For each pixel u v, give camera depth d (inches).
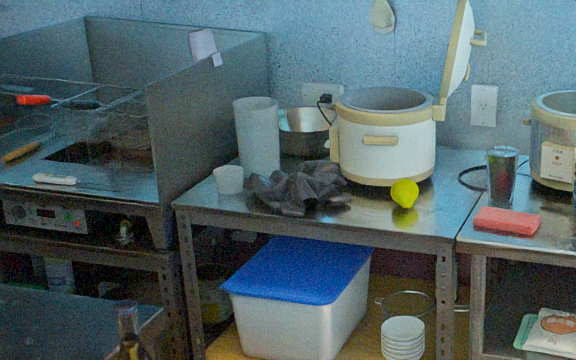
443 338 97.65
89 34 104.50
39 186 85.36
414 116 86.16
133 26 103.11
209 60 89.07
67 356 59.33
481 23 96.13
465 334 98.67
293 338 89.79
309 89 101.23
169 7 101.69
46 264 111.87
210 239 94.15
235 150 96.80
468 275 109.11
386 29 97.75
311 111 101.77
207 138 90.49
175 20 102.21
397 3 96.85
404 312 102.38
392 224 81.79
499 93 98.96
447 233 80.64
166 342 92.98
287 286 89.25
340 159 89.66
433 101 89.99
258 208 83.44
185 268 86.62
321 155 97.56
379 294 105.97
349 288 93.08
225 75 92.66
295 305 87.68
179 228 84.86
